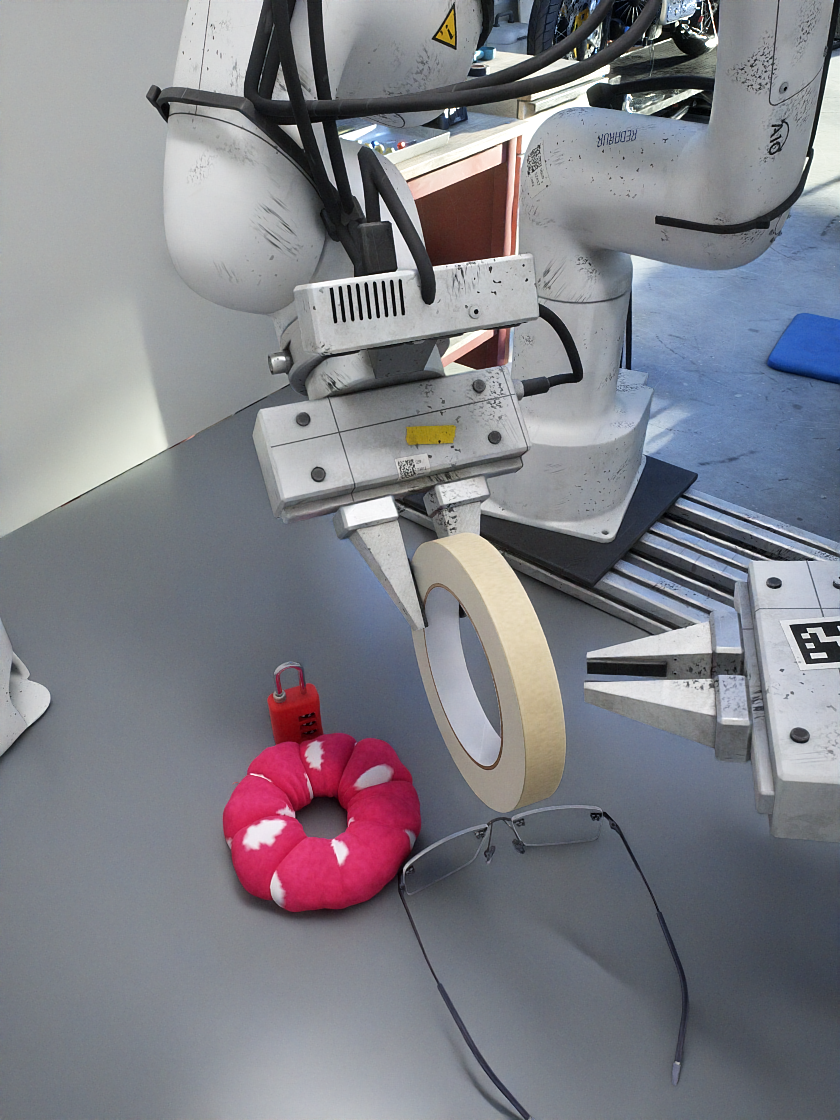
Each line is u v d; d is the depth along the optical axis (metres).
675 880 0.485
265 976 0.446
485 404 0.400
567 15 3.840
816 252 3.658
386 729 0.570
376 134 2.072
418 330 0.322
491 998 0.436
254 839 0.468
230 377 0.868
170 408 0.823
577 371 0.429
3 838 0.510
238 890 0.483
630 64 4.884
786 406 2.662
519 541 0.664
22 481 0.728
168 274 0.762
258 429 0.381
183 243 0.353
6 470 0.713
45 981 0.445
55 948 0.459
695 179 0.485
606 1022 0.427
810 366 2.789
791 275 3.466
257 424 0.380
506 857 0.497
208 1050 0.419
